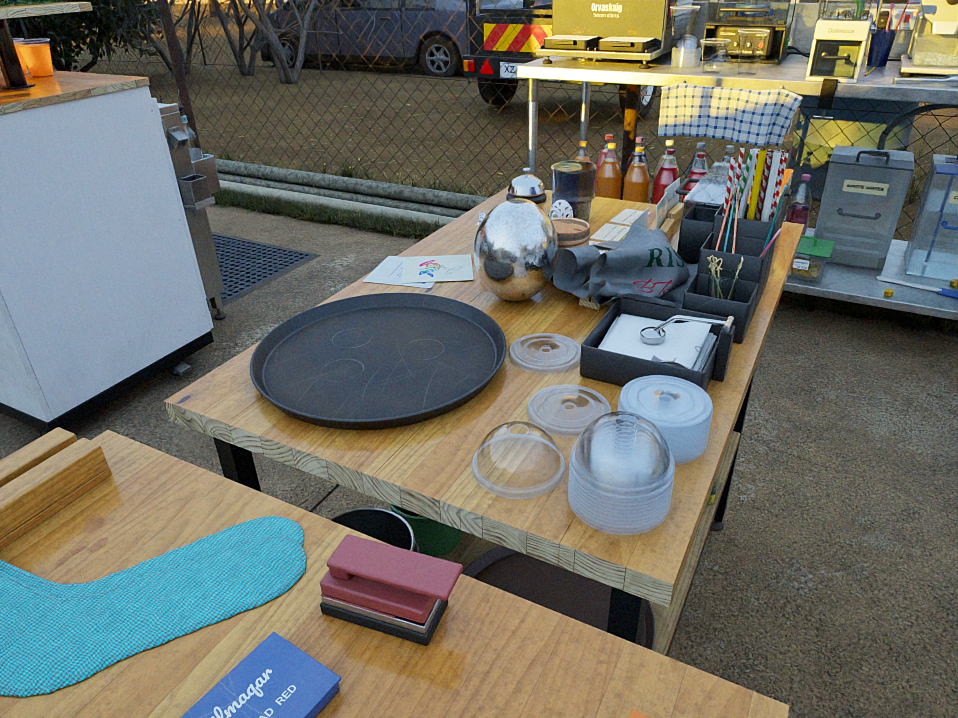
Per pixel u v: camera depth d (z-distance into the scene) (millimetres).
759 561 1572
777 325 2536
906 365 2277
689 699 487
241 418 796
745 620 1435
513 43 5265
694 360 817
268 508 665
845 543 1612
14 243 1739
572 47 2389
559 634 536
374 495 717
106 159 1905
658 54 2350
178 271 2203
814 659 1353
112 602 563
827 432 1977
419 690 498
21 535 640
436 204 3557
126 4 6962
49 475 653
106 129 1886
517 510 655
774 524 1670
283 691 484
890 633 1399
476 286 1092
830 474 1822
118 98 1896
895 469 1832
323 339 943
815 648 1374
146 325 2142
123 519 657
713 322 816
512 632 538
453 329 959
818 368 2274
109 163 1916
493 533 654
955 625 1411
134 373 2144
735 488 1784
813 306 2611
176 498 681
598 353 827
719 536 1641
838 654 1361
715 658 1361
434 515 685
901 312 2540
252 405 818
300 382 849
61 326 1898
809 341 2429
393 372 865
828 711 1260
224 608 559
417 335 946
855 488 1773
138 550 622
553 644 528
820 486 1782
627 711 480
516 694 493
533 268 967
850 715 1252
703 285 976
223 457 886
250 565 594
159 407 2168
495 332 930
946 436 1948
